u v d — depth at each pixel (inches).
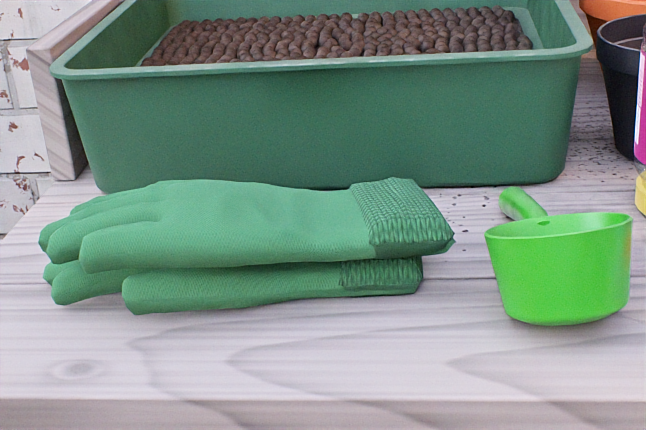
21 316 20.80
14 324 20.52
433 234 19.41
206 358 18.83
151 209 19.33
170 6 34.81
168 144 25.12
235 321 20.00
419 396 17.25
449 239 19.49
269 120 24.53
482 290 20.43
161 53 31.33
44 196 26.74
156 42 33.03
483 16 32.43
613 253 17.53
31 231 24.69
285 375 18.12
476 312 19.65
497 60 22.99
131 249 18.61
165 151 25.23
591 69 33.45
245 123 24.63
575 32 24.25
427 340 18.85
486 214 23.72
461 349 18.49
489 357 18.18
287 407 17.58
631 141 25.49
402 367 18.09
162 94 24.39
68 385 18.32
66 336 19.93
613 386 17.09
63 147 27.10
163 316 20.39
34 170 41.77
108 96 24.54
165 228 18.67
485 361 18.07
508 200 22.50
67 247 19.38
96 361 19.00
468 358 18.20
